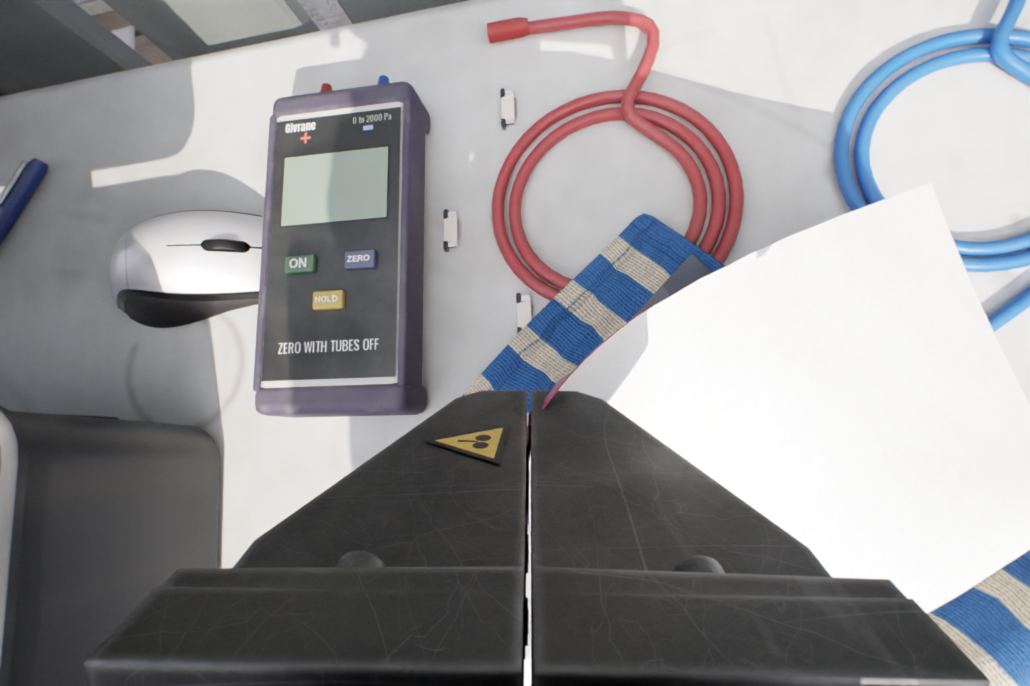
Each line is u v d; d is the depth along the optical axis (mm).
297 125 266
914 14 253
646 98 264
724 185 253
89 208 321
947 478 181
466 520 76
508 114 279
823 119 253
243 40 344
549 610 50
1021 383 223
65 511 196
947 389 186
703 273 241
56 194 327
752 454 156
